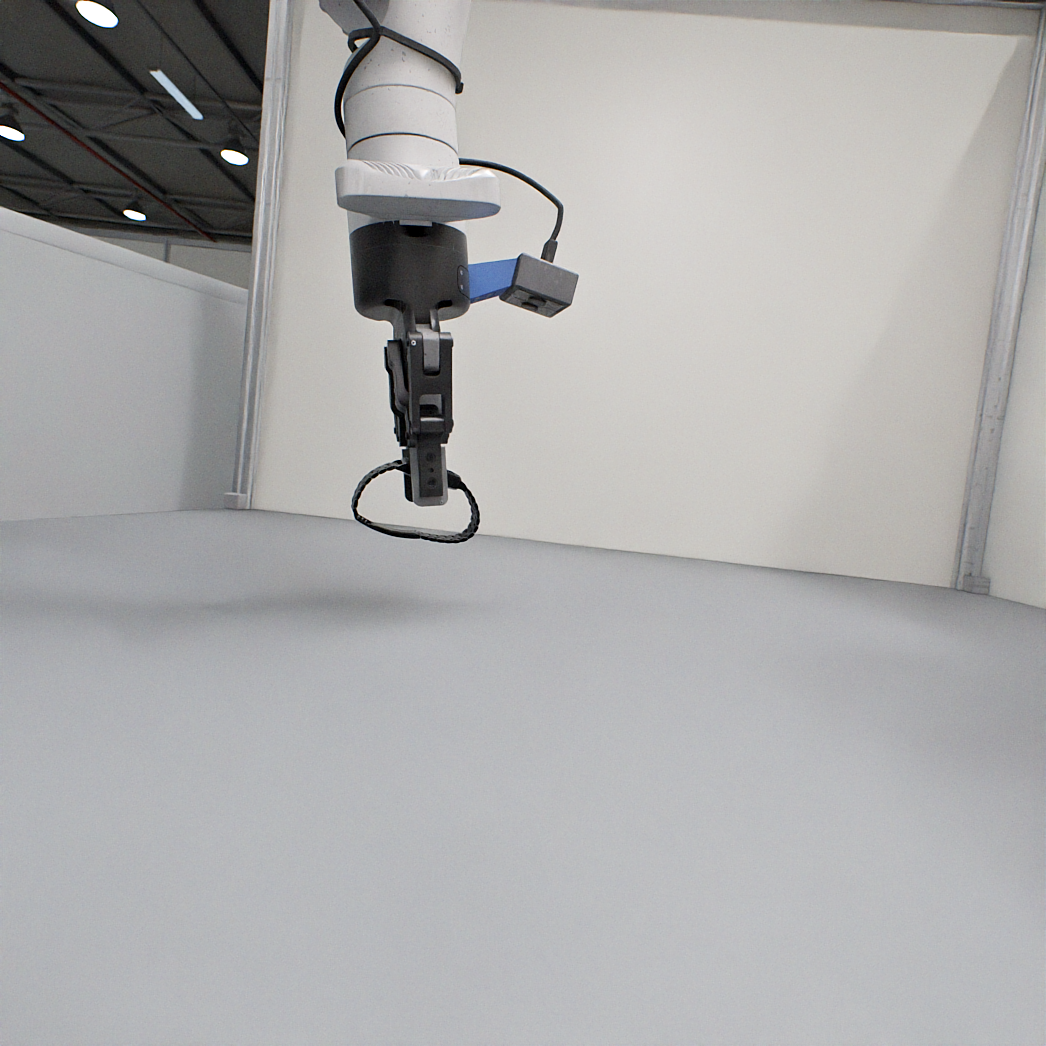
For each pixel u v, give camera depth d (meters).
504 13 1.174
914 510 1.181
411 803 0.203
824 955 0.155
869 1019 0.137
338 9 0.425
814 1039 0.130
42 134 18.822
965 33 1.139
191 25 13.215
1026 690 0.448
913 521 1.182
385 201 0.371
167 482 1.555
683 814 0.215
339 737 0.246
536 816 0.203
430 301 0.411
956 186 1.151
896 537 1.185
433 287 0.411
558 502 1.212
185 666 0.307
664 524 1.204
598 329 1.193
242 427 1.204
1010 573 1.080
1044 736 0.348
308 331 1.219
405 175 0.365
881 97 1.150
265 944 0.139
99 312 1.401
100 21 10.327
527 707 0.301
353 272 0.425
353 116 0.408
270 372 1.226
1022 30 1.134
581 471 1.207
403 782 0.216
